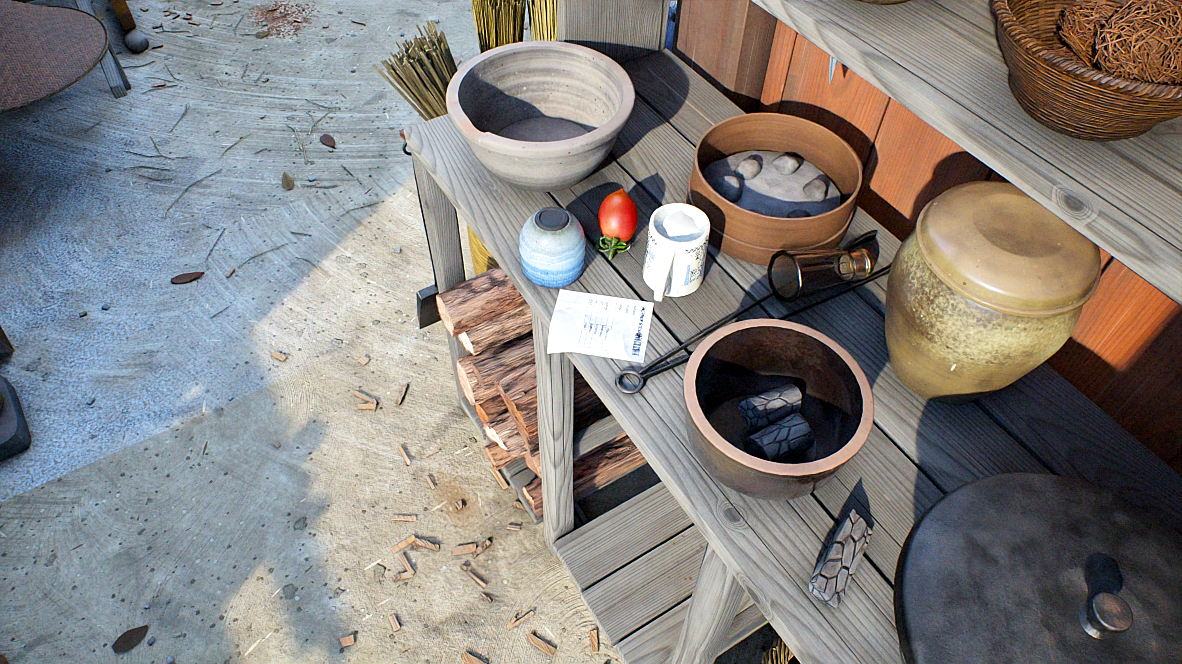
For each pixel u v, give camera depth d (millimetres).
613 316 1038
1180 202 640
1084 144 686
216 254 2176
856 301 1061
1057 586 647
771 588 814
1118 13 637
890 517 865
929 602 649
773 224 1044
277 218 2269
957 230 818
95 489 1726
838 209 1050
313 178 2370
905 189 1252
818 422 918
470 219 1158
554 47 1225
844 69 1259
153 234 2221
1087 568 656
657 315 1047
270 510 1703
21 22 2020
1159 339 989
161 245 2195
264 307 2060
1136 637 621
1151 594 644
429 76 1549
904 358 925
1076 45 669
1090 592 644
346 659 1512
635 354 999
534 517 1598
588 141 1079
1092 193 646
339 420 1848
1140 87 589
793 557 835
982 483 724
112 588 1589
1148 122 634
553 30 1687
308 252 2186
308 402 1878
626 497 1736
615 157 1245
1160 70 620
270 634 1538
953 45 780
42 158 2422
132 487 1730
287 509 1705
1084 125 660
